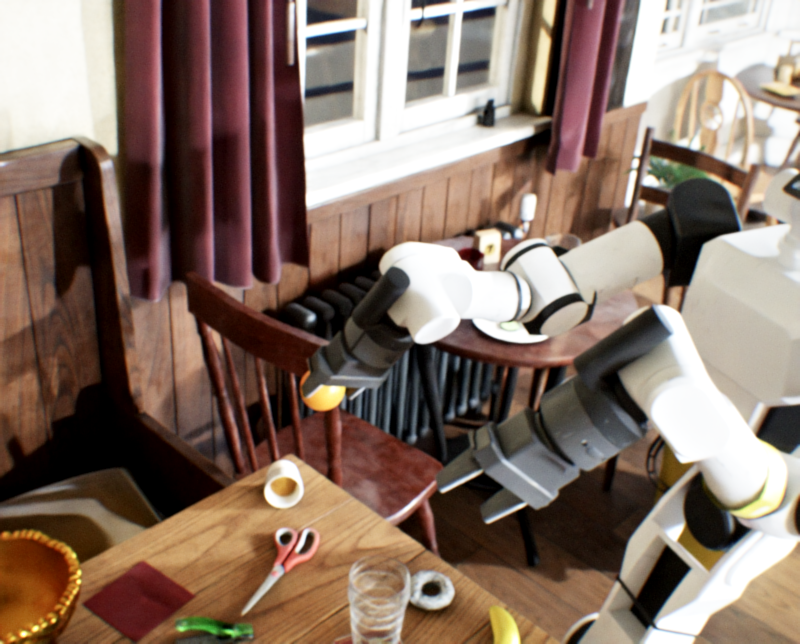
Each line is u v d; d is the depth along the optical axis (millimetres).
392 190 2603
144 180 1944
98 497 1904
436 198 2774
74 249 1911
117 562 1555
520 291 1373
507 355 2193
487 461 977
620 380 943
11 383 1923
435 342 2241
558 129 2832
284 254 2255
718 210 1451
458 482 1008
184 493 1987
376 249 2665
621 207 3617
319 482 1761
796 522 1027
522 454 971
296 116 2089
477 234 2586
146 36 1803
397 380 2787
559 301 1387
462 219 2906
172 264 2148
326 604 1504
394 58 2531
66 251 1900
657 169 3268
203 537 1617
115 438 2140
